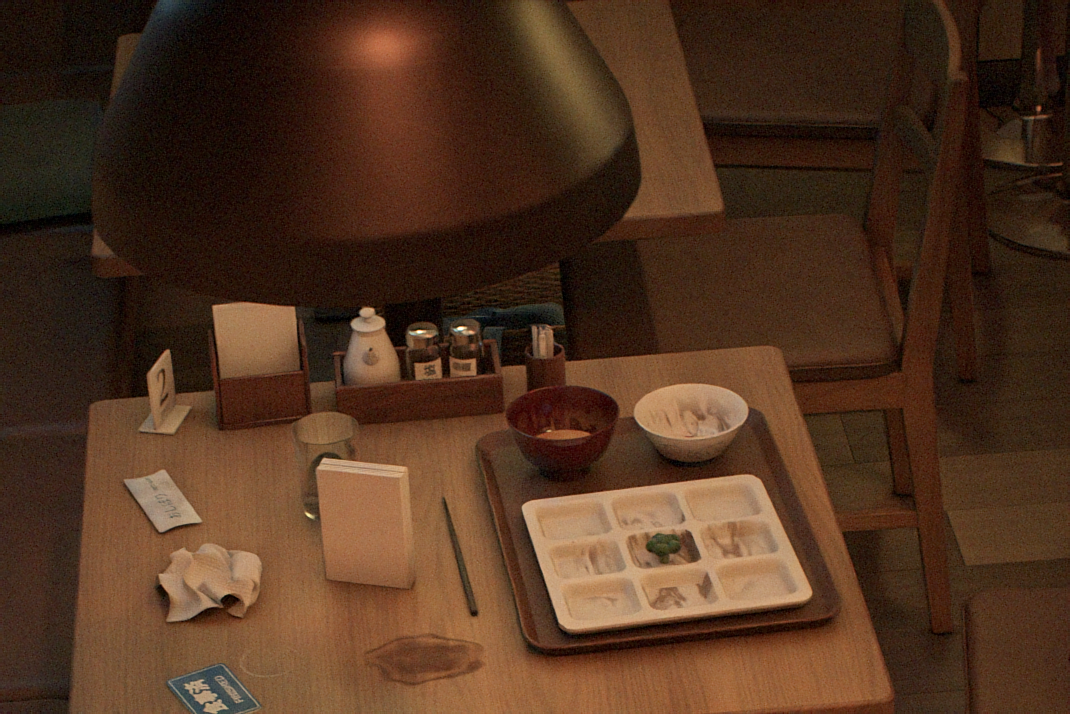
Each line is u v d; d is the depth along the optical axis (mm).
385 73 1629
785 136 4639
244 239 1649
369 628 3000
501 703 2880
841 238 4259
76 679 2959
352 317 5111
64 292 4289
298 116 1634
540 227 1666
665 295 4140
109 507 3222
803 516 3084
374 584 3062
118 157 1710
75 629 3033
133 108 1705
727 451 3222
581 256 4264
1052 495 4524
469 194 1643
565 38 1699
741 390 3341
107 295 4288
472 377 3308
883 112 4221
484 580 3058
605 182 1699
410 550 3041
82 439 3951
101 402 3412
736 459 3207
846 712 2848
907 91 4194
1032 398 4764
